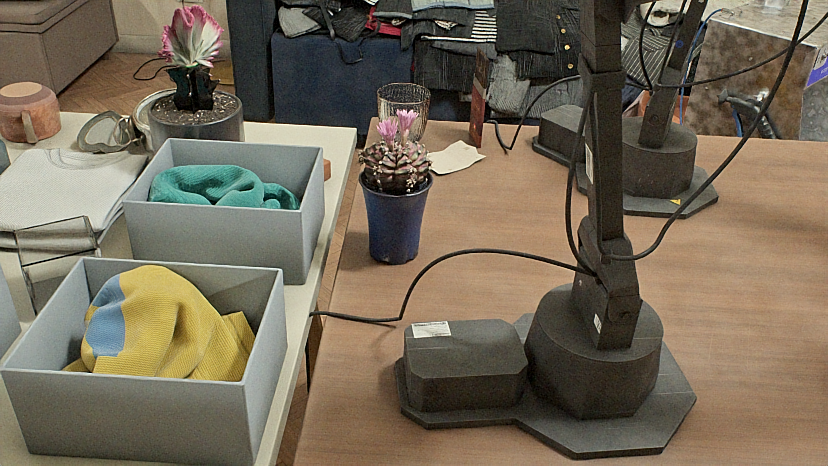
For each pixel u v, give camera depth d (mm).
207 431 654
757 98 1578
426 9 2547
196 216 861
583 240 715
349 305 879
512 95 2633
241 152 995
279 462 1619
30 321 834
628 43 2571
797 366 821
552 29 2569
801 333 868
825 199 1135
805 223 1074
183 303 701
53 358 712
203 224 866
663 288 931
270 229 866
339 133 1261
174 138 991
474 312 877
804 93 1754
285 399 752
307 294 894
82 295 764
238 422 646
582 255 742
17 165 1042
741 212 1093
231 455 669
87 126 1182
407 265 951
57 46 2981
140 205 856
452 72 2607
